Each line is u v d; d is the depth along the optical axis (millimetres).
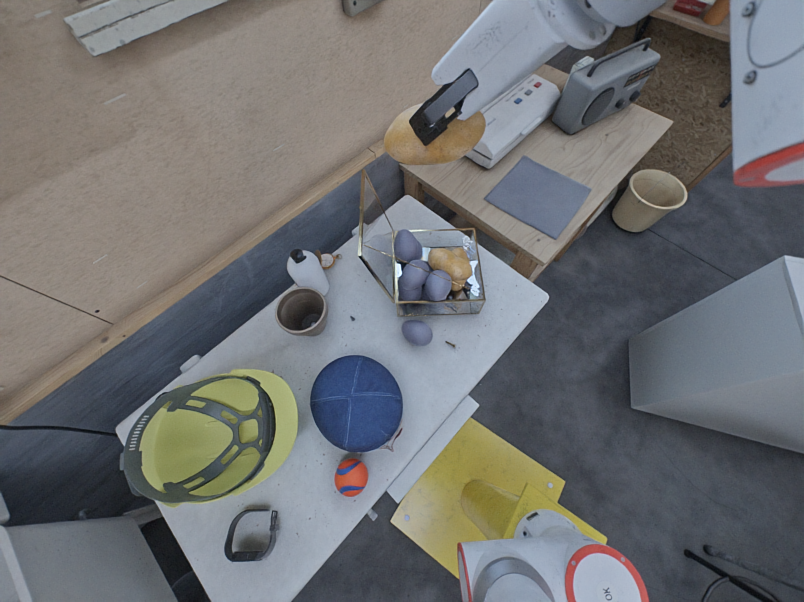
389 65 793
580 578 470
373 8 670
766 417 1163
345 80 729
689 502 1320
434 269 761
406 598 1206
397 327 785
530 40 198
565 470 1381
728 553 1244
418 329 718
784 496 1322
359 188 962
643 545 1261
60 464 789
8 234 477
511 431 1453
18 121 415
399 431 647
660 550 1253
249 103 609
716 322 1132
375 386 608
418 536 1279
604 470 1377
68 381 665
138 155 533
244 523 614
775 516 1293
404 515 1311
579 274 1805
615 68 944
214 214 701
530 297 813
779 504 1311
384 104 862
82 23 381
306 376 736
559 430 1451
